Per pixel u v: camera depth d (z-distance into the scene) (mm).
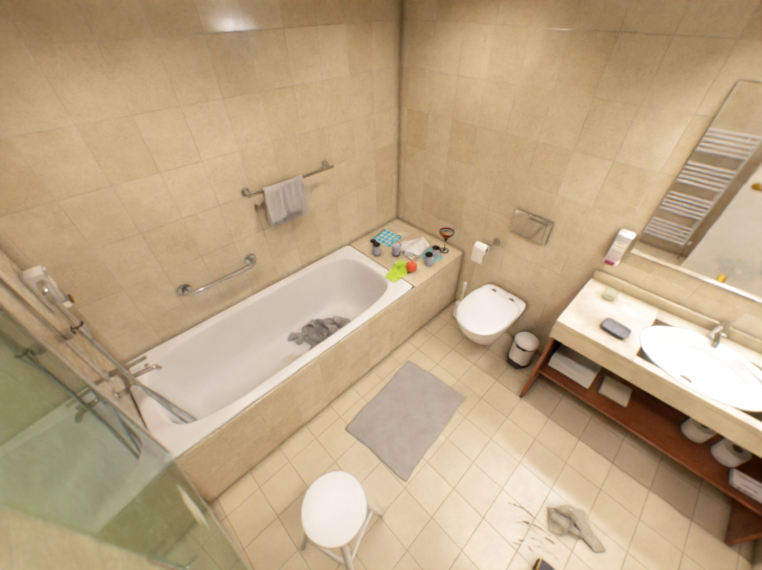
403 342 2657
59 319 1407
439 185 2494
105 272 1588
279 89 1750
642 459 1998
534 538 1713
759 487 1582
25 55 1115
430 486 1893
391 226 2932
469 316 2256
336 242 2625
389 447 2051
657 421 1847
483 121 2005
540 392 2330
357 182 2473
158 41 1329
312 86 1869
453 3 1807
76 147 1309
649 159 1525
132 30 1263
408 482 1909
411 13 2004
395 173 2728
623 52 1415
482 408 2243
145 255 1677
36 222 1332
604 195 1728
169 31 1338
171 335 1995
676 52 1306
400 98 2365
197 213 1758
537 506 1819
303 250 2418
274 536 1724
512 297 2464
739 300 1538
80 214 1417
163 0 1283
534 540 1707
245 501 1842
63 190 1342
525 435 2107
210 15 1404
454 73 1991
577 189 1809
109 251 1558
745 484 1591
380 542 1703
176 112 1482
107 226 1505
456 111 2101
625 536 1719
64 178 1327
